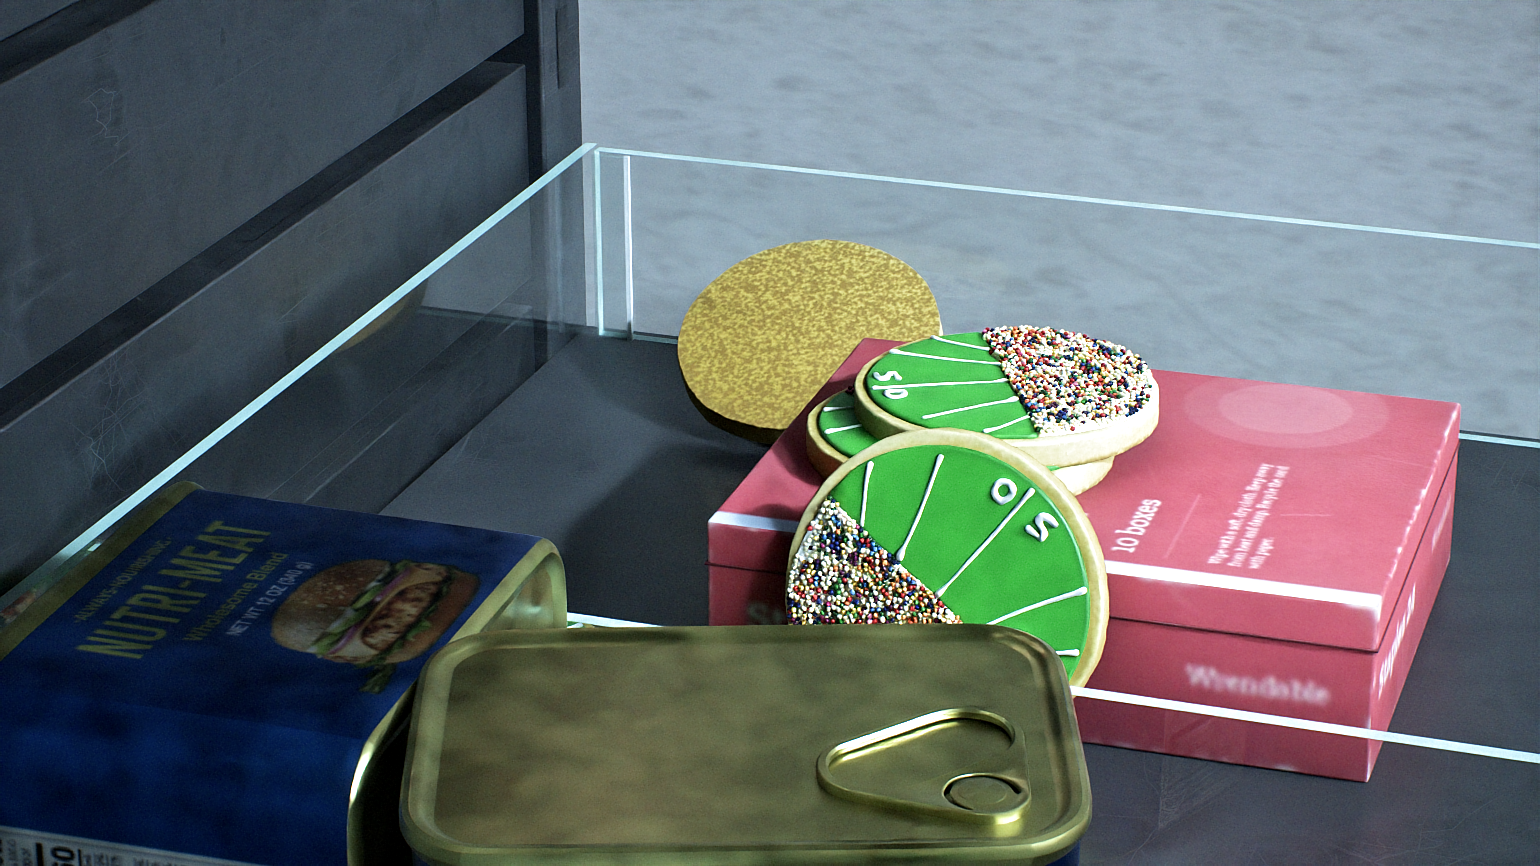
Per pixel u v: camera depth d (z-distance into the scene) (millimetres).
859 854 621
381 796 674
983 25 1082
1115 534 843
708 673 684
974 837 627
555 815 635
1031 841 623
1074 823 628
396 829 684
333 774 661
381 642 700
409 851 692
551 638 696
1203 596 818
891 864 622
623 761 653
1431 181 1053
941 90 1094
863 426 883
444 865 623
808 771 649
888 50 1095
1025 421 867
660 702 674
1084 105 1080
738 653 692
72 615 709
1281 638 816
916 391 885
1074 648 819
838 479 833
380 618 710
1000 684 679
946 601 827
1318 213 1068
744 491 868
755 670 685
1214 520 851
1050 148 1089
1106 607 821
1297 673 818
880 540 830
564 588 761
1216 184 1076
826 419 888
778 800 640
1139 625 826
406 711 677
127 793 671
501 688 679
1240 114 1065
